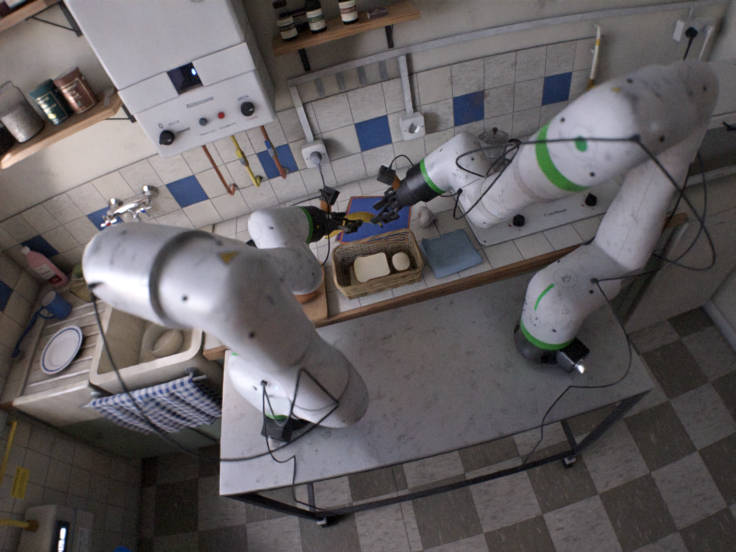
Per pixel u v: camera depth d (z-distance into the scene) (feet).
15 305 4.366
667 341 5.521
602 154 1.467
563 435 5.080
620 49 4.013
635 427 4.893
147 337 4.480
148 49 2.588
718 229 3.864
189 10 2.459
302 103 3.940
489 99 4.280
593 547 4.130
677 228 3.806
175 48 2.637
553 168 1.768
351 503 5.103
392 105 4.133
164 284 1.297
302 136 4.208
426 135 4.508
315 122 4.111
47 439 4.270
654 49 4.050
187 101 2.974
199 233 1.475
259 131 4.052
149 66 2.684
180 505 5.454
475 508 4.757
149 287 1.296
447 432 2.765
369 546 4.711
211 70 2.834
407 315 3.464
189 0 2.407
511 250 3.685
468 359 3.089
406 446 2.762
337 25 3.175
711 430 4.563
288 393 1.954
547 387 2.810
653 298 4.822
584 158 1.559
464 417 2.808
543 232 3.743
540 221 3.800
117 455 5.483
